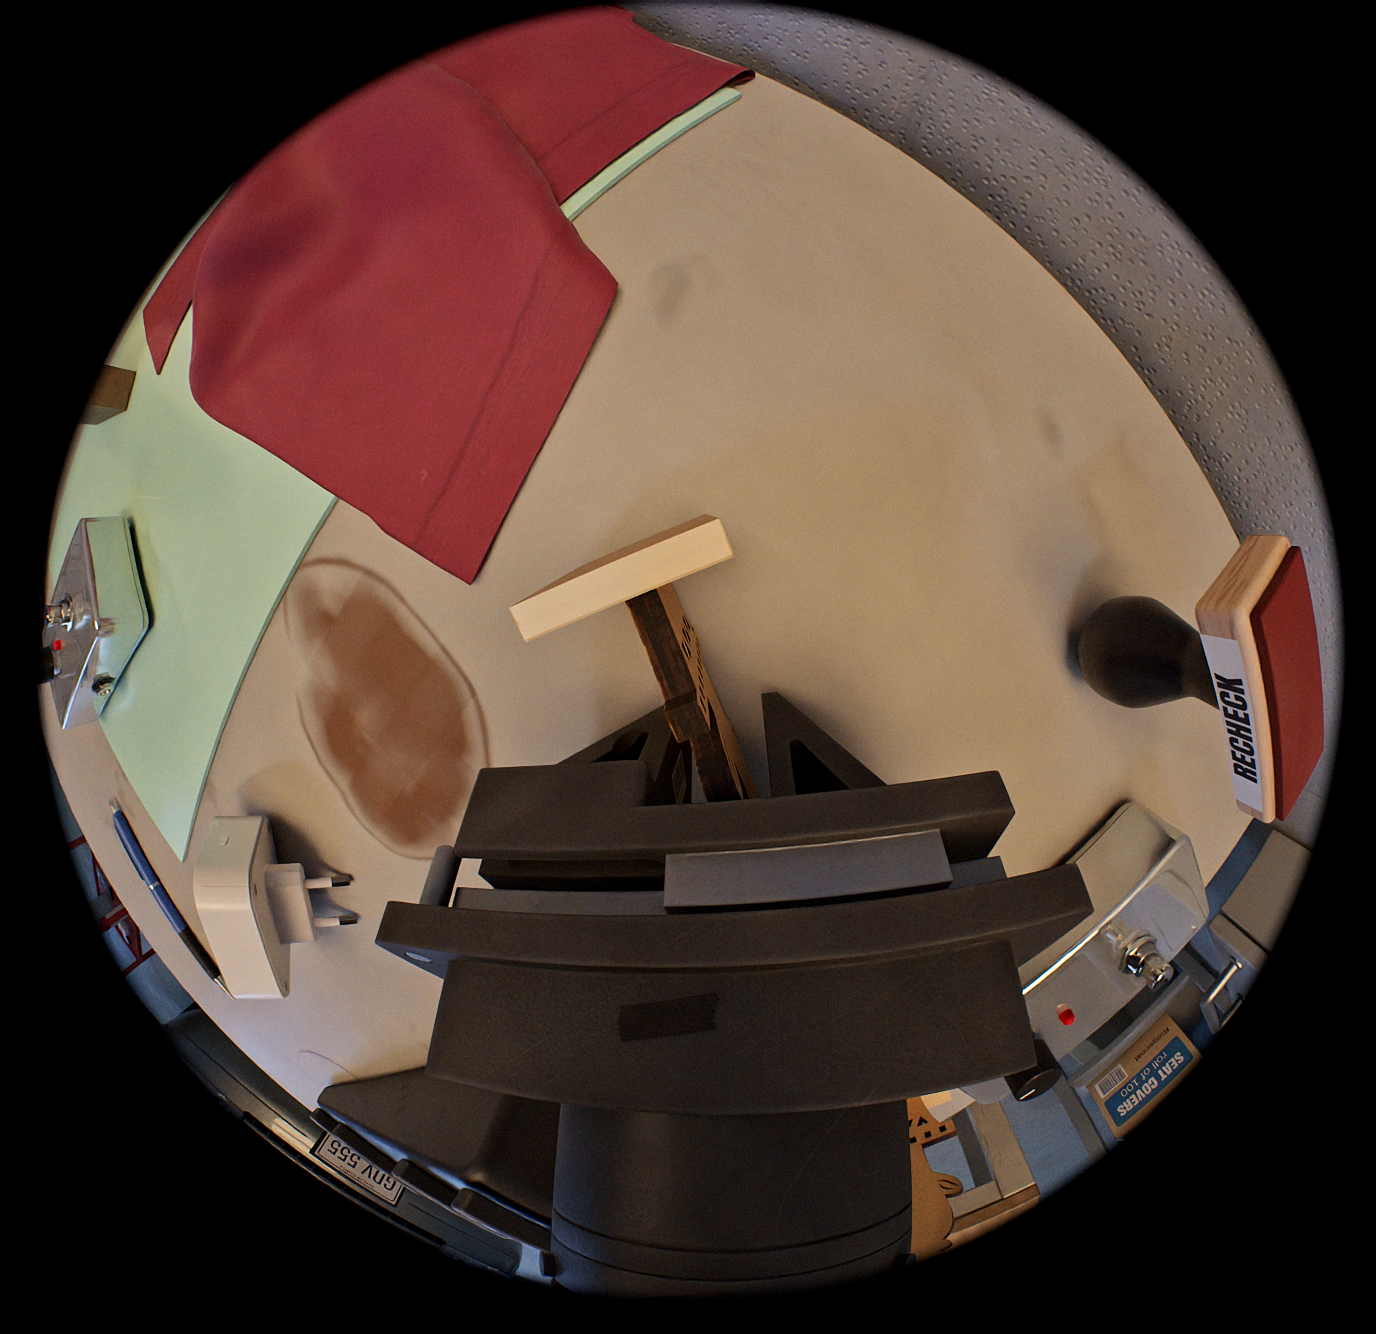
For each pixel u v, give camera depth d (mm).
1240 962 165
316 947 167
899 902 57
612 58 103
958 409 126
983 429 127
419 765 149
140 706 154
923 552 133
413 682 145
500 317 121
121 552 131
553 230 110
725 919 59
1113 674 109
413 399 129
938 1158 1315
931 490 130
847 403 128
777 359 127
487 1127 115
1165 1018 586
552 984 59
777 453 131
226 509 138
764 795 145
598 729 145
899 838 65
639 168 119
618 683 142
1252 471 104
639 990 57
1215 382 96
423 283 117
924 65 74
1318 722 54
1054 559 130
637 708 143
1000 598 133
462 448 133
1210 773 136
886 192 116
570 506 136
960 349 123
